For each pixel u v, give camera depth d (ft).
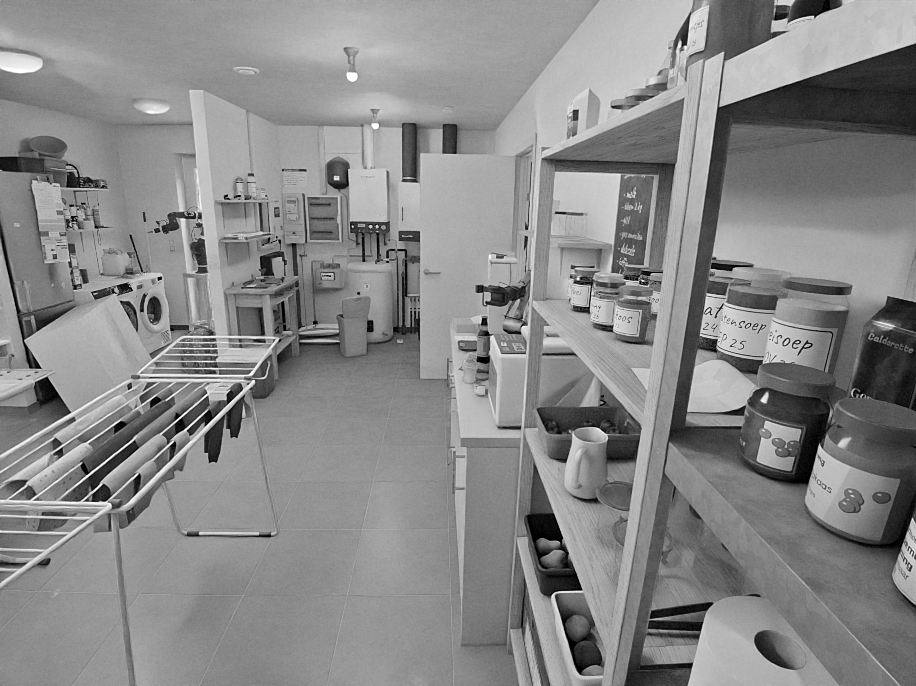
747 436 1.689
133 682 4.105
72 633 5.958
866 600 1.112
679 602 2.825
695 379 2.559
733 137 2.688
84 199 16.611
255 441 11.141
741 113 1.668
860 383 1.682
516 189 14.032
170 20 7.509
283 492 9.213
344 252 19.875
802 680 1.622
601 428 4.843
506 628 6.001
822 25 1.111
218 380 6.721
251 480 9.574
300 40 8.542
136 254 19.283
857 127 1.735
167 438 5.543
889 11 0.931
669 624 2.596
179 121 17.453
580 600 4.204
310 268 19.994
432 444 11.234
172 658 5.713
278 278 16.174
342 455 10.640
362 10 7.153
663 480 2.080
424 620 6.426
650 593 2.253
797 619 1.183
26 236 11.849
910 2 0.884
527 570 4.935
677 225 1.832
